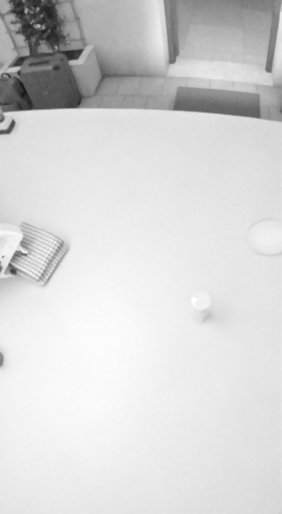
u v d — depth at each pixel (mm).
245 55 2670
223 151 1069
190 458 709
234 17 3028
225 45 2766
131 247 962
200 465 698
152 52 2410
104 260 955
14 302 934
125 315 882
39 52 2527
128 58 2507
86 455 737
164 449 727
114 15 2107
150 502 668
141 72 2634
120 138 1144
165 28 2324
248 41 2778
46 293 934
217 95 2442
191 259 925
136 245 963
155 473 702
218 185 1015
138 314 879
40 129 1224
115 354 841
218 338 827
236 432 723
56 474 718
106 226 1001
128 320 875
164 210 1000
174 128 1135
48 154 1158
